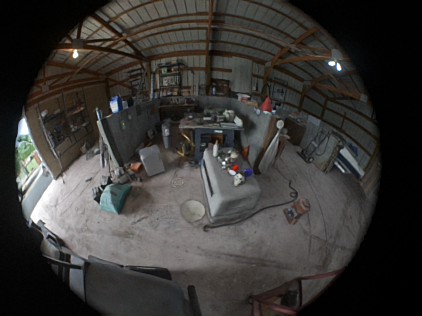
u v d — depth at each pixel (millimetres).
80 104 1962
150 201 1416
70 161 1984
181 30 1415
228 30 1343
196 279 626
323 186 1411
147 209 1304
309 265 387
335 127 2349
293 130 2964
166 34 1554
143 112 2602
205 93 3469
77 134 2219
